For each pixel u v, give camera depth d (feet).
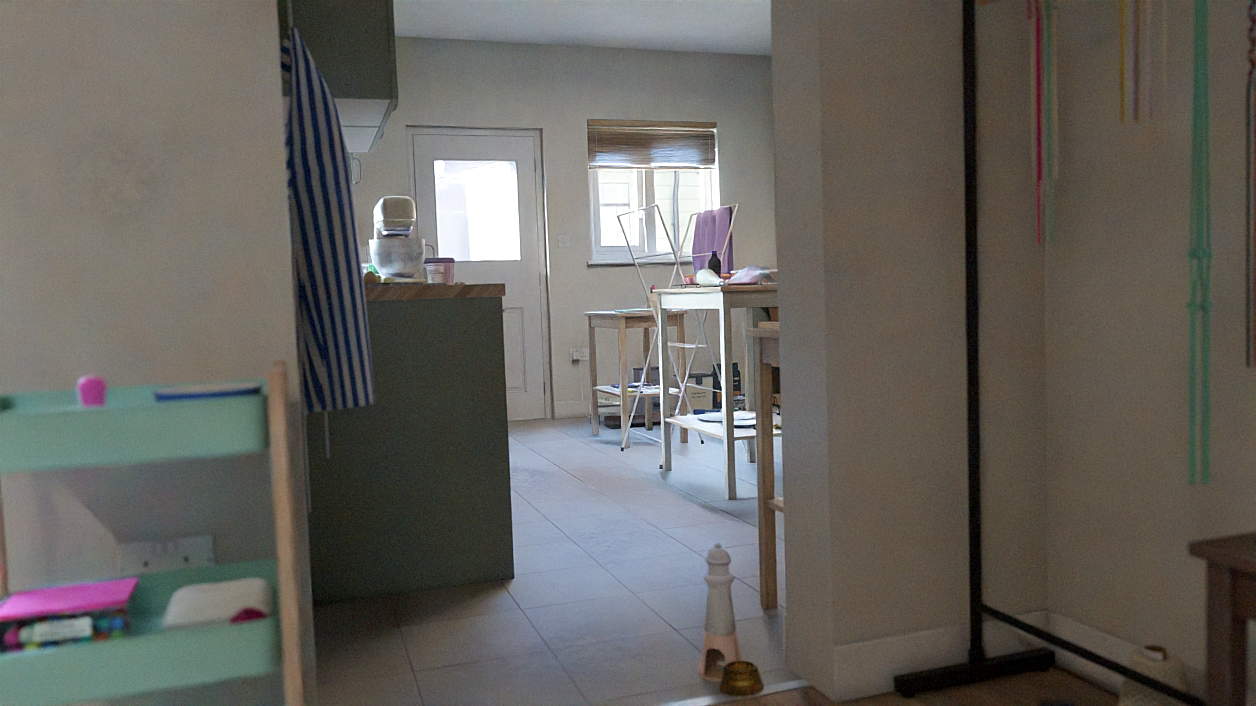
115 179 4.988
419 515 9.345
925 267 6.629
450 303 9.339
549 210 21.829
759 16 20.017
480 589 9.366
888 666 6.638
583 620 8.369
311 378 6.680
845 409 6.480
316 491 9.021
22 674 3.835
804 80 6.474
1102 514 6.589
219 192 5.152
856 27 6.359
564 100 21.813
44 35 4.852
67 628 4.405
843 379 6.463
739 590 9.049
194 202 5.115
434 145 21.115
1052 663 6.940
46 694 3.866
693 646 7.666
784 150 6.790
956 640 6.814
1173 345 5.977
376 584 9.245
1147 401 6.185
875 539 6.609
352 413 9.092
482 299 9.439
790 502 6.995
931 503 6.745
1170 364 6.006
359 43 8.933
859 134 6.408
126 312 5.036
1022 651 7.011
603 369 22.441
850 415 6.495
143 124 5.017
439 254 21.331
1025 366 6.950
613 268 22.395
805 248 6.585
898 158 6.515
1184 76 5.800
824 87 6.305
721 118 23.090
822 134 6.317
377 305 9.116
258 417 4.096
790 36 6.621
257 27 5.172
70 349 4.960
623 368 17.449
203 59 5.094
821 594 6.639
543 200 21.975
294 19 8.739
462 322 9.386
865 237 6.463
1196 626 5.932
